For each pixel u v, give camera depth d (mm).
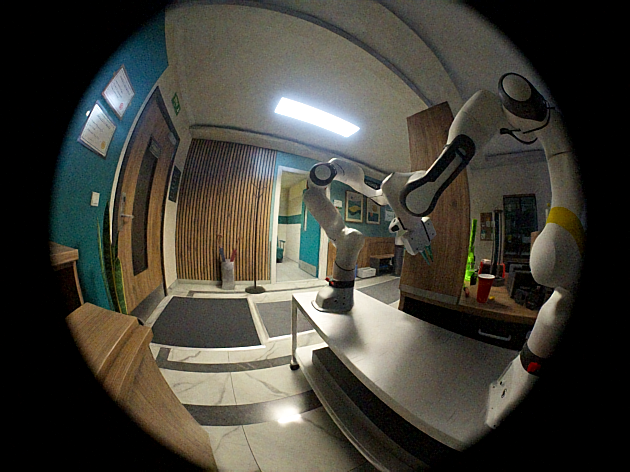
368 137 2380
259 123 2084
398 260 3547
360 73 1121
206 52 656
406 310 682
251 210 2593
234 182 2438
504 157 1565
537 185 1057
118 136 385
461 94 1005
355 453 187
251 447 184
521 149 1145
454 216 507
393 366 307
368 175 3872
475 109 184
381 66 863
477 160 2091
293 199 5593
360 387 458
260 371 779
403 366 298
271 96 1519
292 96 1544
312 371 660
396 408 174
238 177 2468
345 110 1776
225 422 292
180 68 686
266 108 1745
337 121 2010
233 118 1869
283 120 2048
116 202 533
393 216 4435
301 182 5083
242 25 489
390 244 4364
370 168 3518
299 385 700
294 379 752
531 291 200
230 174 2393
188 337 888
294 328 856
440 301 498
